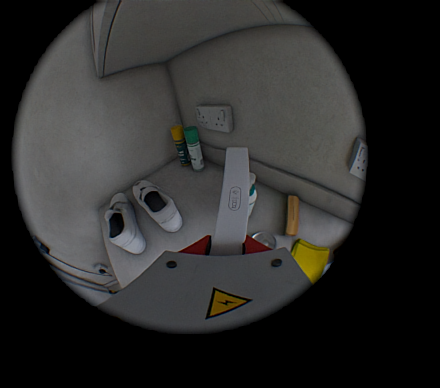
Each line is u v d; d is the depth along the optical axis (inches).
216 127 16.65
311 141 8.02
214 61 12.18
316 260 3.45
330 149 6.20
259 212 11.90
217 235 4.12
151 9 3.09
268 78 8.82
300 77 6.10
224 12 4.16
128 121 17.94
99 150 15.90
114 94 14.91
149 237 12.18
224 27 6.84
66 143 11.64
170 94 21.32
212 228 12.01
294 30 3.30
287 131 10.06
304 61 4.79
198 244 3.89
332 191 6.60
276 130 11.14
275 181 13.22
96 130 14.76
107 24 2.87
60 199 11.64
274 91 9.12
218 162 21.06
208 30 7.58
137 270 8.32
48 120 8.36
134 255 10.02
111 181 18.49
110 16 2.29
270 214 11.11
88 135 14.04
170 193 18.12
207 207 14.66
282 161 12.07
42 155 8.52
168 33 7.19
